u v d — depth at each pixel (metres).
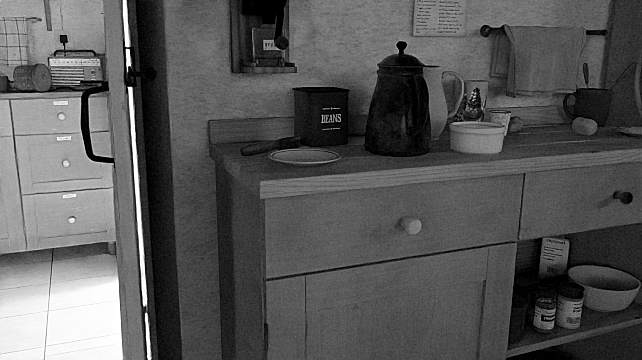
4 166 2.632
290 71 1.132
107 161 0.864
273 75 1.229
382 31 1.306
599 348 1.582
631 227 1.457
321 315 1.008
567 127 1.485
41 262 2.840
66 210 2.787
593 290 1.365
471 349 1.166
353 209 0.976
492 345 1.175
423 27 1.335
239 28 1.160
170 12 1.121
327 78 1.279
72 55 2.961
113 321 2.246
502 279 1.145
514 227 1.127
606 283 1.486
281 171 0.947
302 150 1.051
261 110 1.237
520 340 1.258
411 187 1.012
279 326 0.970
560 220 1.171
